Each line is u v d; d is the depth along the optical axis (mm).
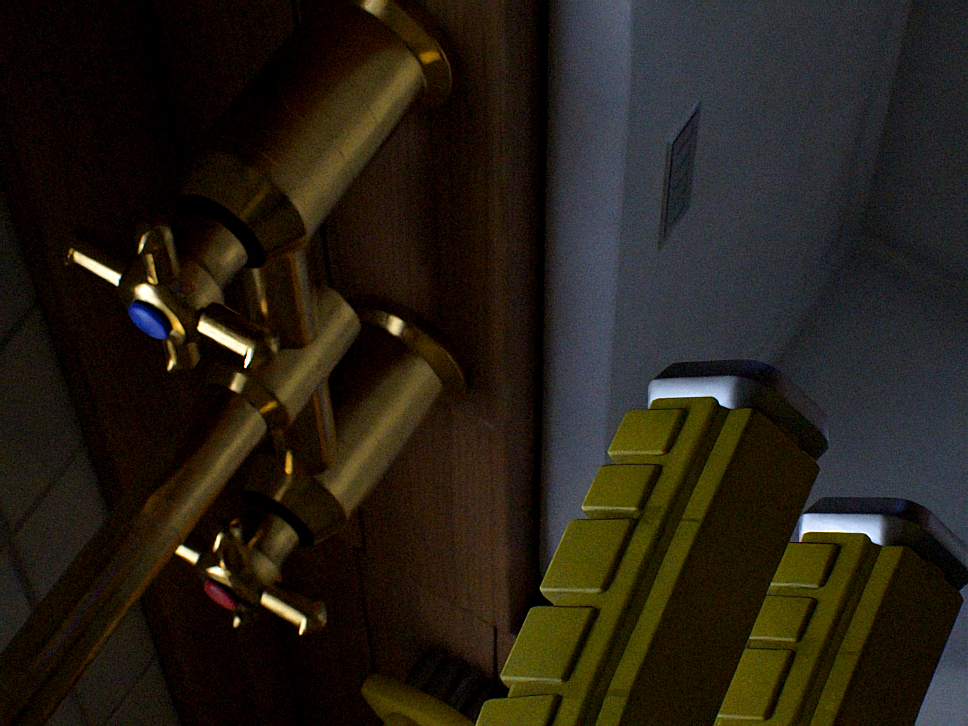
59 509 910
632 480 267
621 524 264
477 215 747
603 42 670
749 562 261
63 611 687
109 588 693
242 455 724
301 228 655
